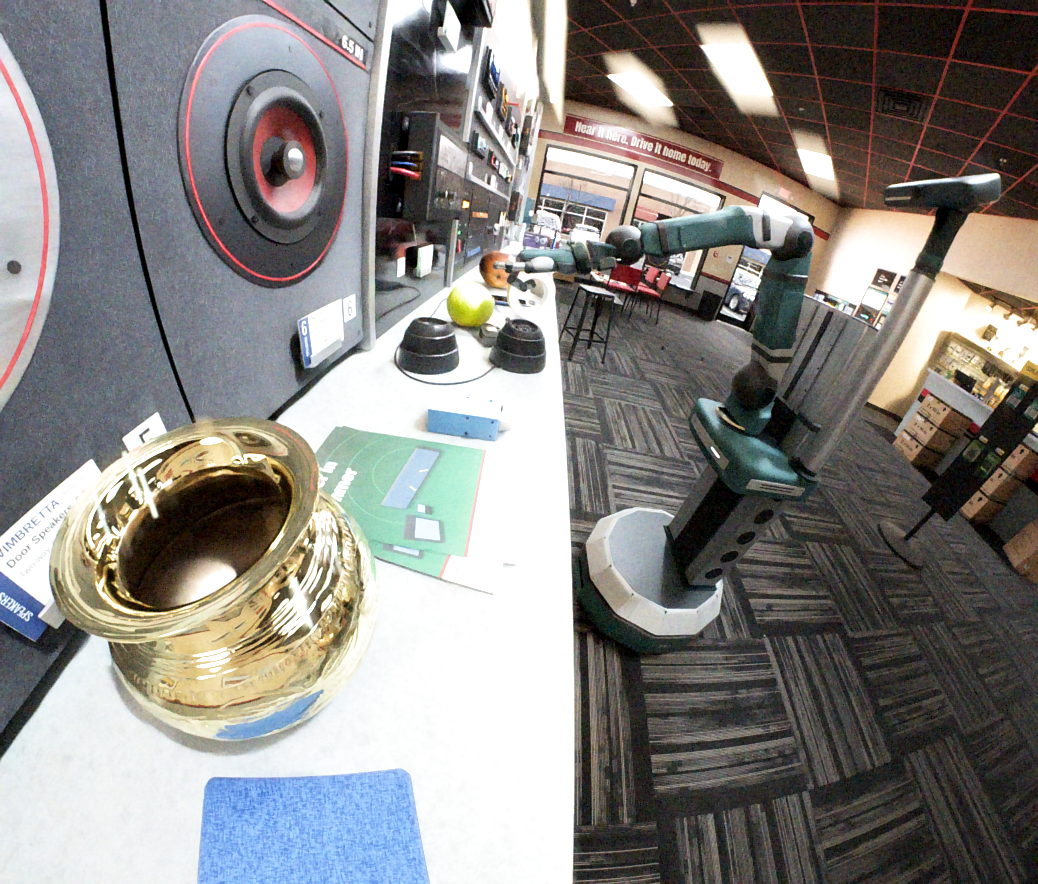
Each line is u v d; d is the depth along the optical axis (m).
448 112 0.556
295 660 0.108
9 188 0.055
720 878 0.511
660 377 3.218
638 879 0.527
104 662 0.126
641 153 5.332
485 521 0.295
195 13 0.089
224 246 0.203
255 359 0.283
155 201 0.132
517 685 0.195
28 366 0.087
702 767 0.771
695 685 0.994
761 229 0.484
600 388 2.719
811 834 0.568
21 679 0.078
